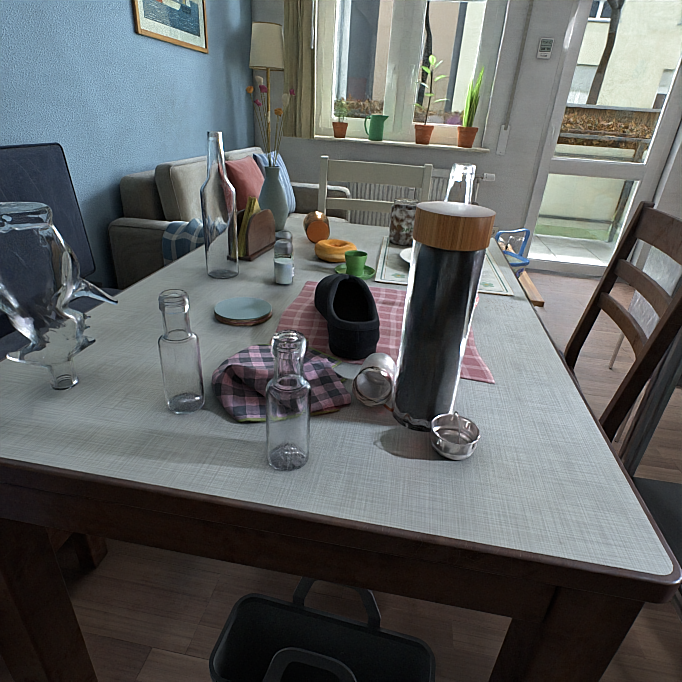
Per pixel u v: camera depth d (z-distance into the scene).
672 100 2.985
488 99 3.171
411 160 3.334
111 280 1.986
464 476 0.448
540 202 3.397
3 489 0.478
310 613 0.812
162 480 0.419
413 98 3.226
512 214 3.384
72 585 1.082
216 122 2.783
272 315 0.764
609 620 0.405
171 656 0.958
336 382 0.568
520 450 0.489
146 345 0.645
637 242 3.416
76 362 0.592
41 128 1.521
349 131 3.409
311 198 3.034
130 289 0.828
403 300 0.863
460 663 0.981
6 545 0.535
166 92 2.214
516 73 2.974
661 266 1.666
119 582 1.096
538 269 3.624
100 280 1.915
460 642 1.021
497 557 0.374
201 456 0.450
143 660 0.948
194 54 2.426
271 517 0.397
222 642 0.763
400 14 3.022
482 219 0.400
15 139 1.430
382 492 0.422
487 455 0.479
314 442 0.480
